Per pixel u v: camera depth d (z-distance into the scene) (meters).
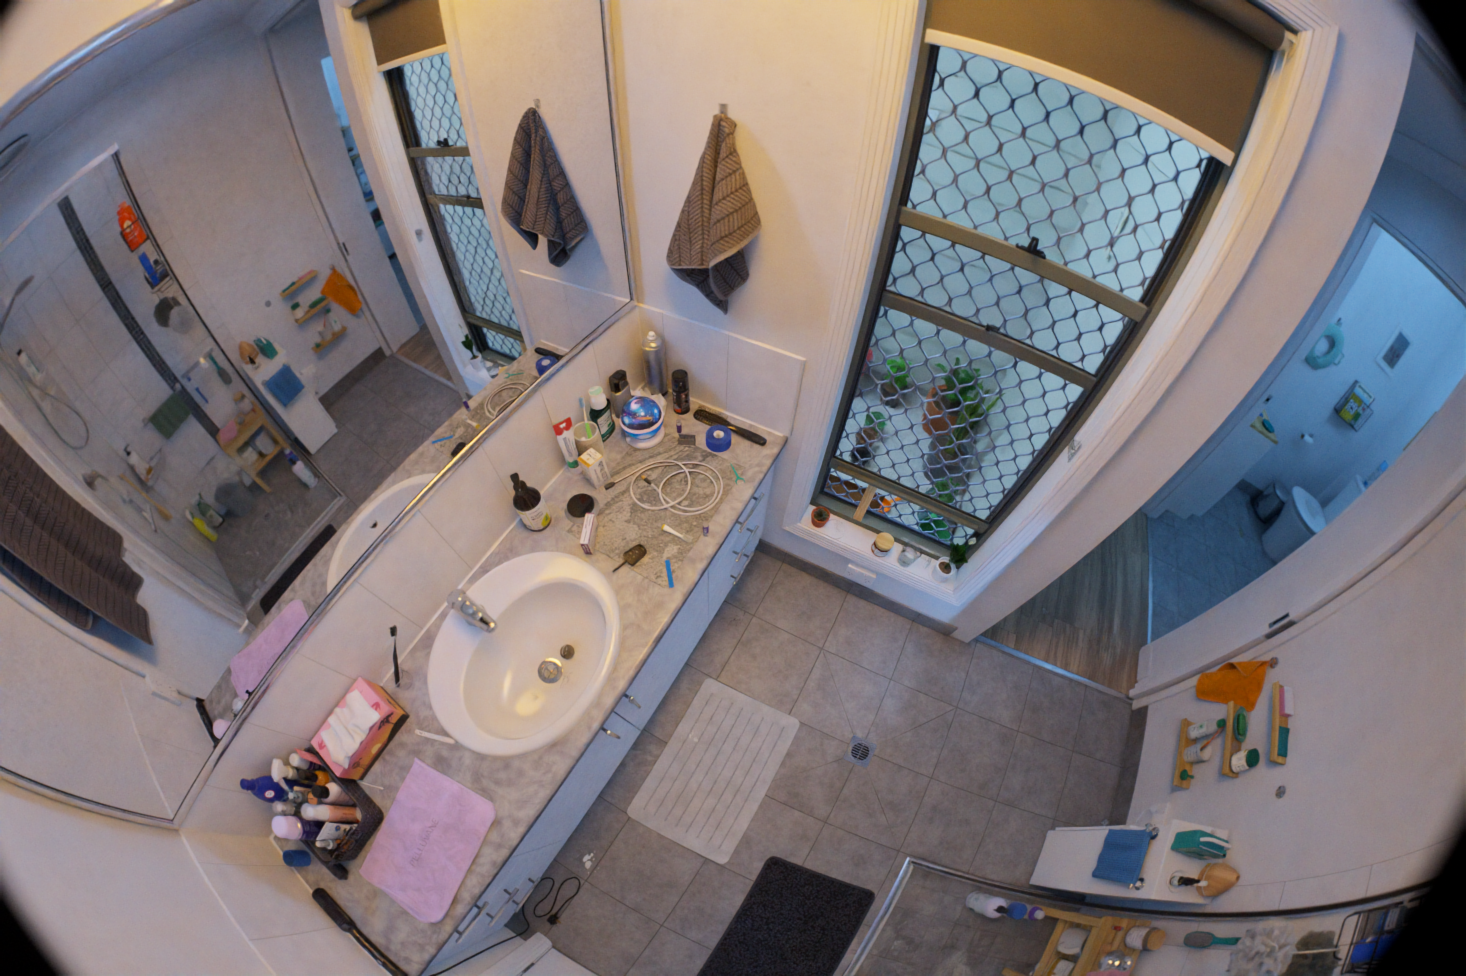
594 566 1.137
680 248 0.994
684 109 0.825
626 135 0.929
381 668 0.901
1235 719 0.801
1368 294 0.868
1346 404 1.234
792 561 1.929
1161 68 0.372
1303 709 0.566
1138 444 0.802
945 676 1.643
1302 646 0.680
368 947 0.482
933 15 0.525
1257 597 0.987
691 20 0.667
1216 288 0.505
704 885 1.192
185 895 0.241
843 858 1.238
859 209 0.808
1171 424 0.724
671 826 1.320
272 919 0.372
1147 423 0.760
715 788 1.408
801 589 1.900
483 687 0.988
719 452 1.362
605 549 1.163
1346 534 0.622
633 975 0.961
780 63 0.673
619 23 0.719
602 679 0.950
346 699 0.784
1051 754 1.388
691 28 0.681
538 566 1.115
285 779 0.617
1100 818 1.173
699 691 1.633
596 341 1.223
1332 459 1.491
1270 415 1.748
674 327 1.307
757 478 1.306
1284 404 1.638
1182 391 0.668
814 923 1.087
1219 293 0.504
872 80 0.615
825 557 1.794
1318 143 0.224
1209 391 0.627
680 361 1.398
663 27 0.697
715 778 1.431
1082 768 1.326
